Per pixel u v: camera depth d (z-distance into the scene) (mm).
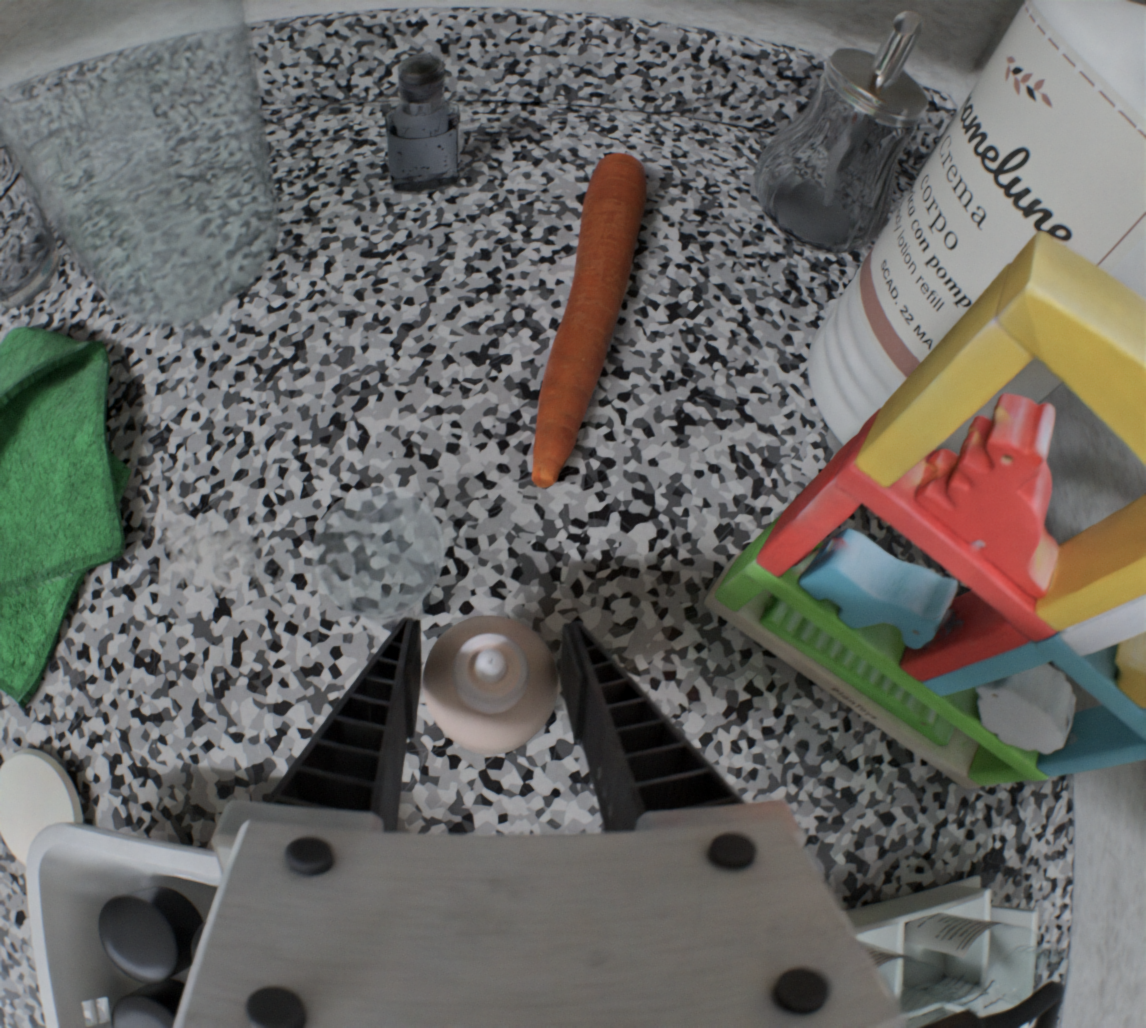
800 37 310
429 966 60
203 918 189
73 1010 138
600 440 275
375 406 268
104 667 217
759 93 336
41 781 187
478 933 66
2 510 215
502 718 180
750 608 246
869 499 153
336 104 334
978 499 132
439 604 244
